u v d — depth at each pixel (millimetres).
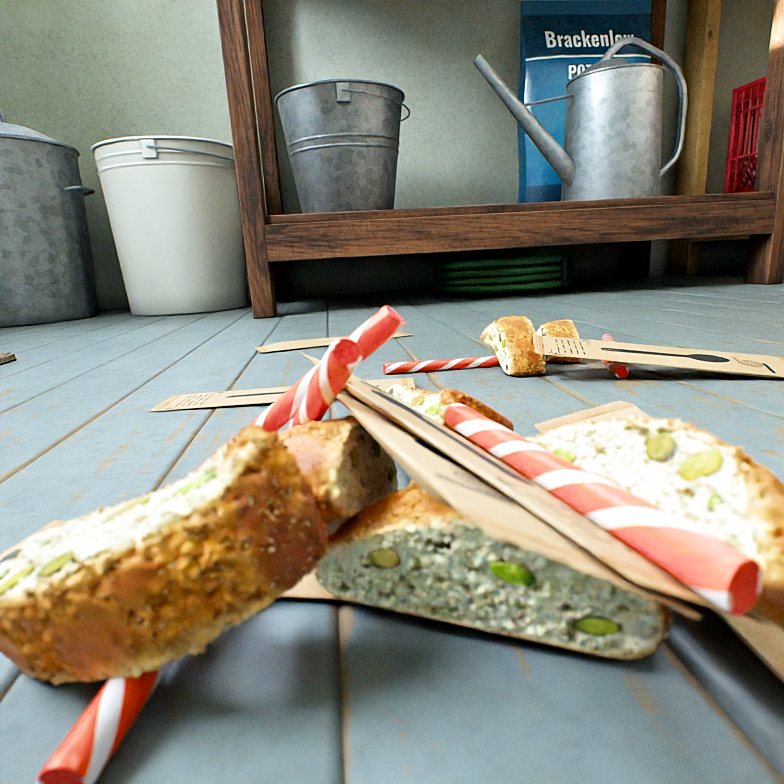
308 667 135
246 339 730
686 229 1045
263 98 1326
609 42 1293
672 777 102
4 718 125
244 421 350
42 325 1108
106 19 1322
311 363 534
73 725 122
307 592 160
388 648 140
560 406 344
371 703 123
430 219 985
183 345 708
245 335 772
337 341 149
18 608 113
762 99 1422
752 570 87
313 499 128
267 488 118
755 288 1034
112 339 812
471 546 133
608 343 423
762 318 658
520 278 1124
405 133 1465
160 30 1340
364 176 1107
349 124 1064
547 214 1007
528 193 1352
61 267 1140
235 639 147
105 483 261
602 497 115
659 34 1396
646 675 127
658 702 119
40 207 1087
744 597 87
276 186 1378
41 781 103
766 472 110
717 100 1540
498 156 1507
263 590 118
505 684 127
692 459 116
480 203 1533
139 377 513
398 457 114
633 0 1295
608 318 735
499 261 1118
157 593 111
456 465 131
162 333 852
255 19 1283
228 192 1172
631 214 1025
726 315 701
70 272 1158
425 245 995
